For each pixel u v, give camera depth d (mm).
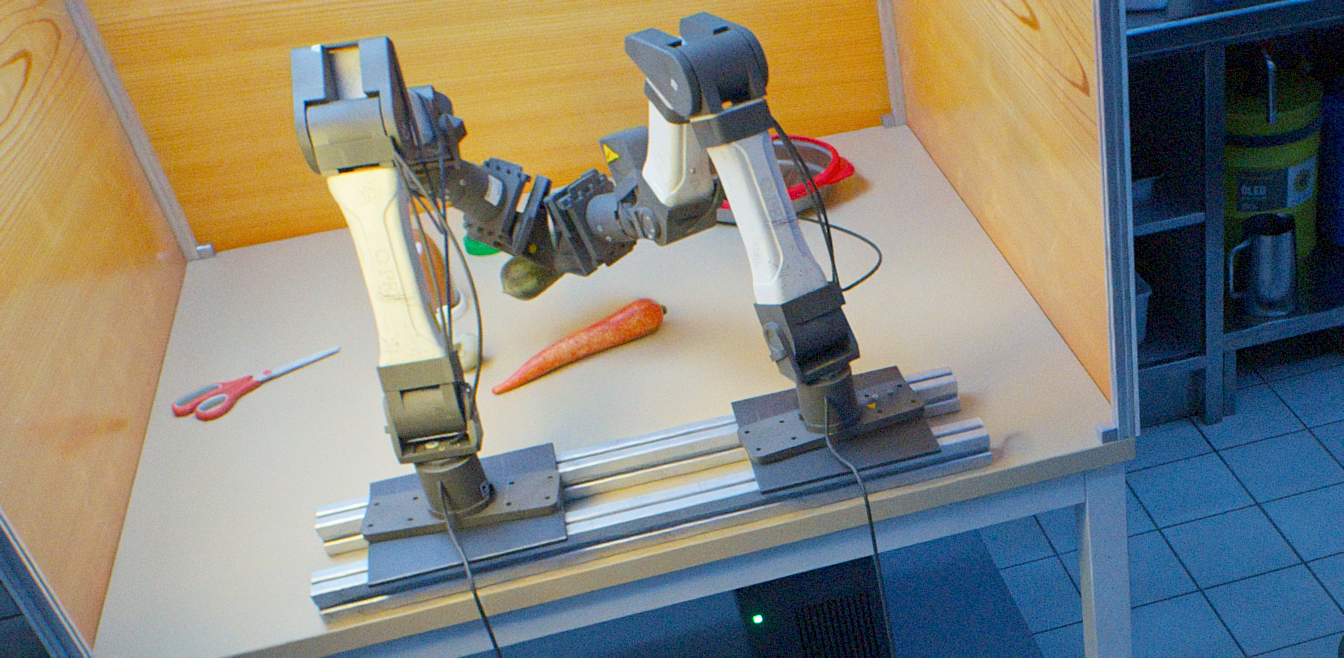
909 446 1633
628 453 1672
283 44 2123
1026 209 1893
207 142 2167
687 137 1602
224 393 1901
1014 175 1906
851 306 1988
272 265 2209
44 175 1758
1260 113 3293
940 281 2025
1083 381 1802
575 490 1675
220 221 2236
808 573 2284
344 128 1426
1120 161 1494
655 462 1693
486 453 1770
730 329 1962
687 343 1942
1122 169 1499
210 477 1771
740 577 1660
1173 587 2964
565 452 1683
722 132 1494
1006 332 1906
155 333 2004
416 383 1500
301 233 2281
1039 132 1751
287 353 1996
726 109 1492
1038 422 1740
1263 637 2832
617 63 2278
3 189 1627
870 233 2154
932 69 2188
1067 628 2890
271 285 2158
